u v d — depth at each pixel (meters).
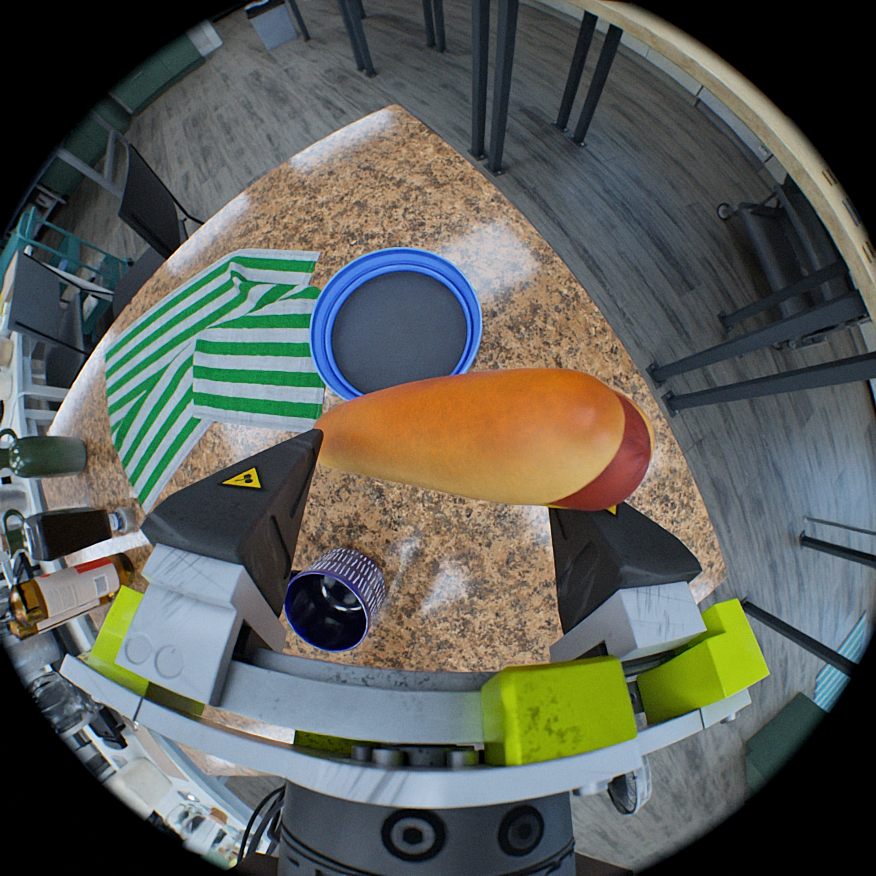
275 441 0.350
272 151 1.157
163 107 1.302
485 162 1.069
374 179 0.345
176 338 0.365
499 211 0.331
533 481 0.051
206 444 0.359
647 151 1.004
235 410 0.354
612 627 0.058
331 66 1.150
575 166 1.037
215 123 1.212
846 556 0.627
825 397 0.915
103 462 0.381
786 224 0.787
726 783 0.884
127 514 0.357
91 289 0.860
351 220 0.346
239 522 0.057
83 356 0.734
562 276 0.325
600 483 0.050
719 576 0.304
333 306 0.333
